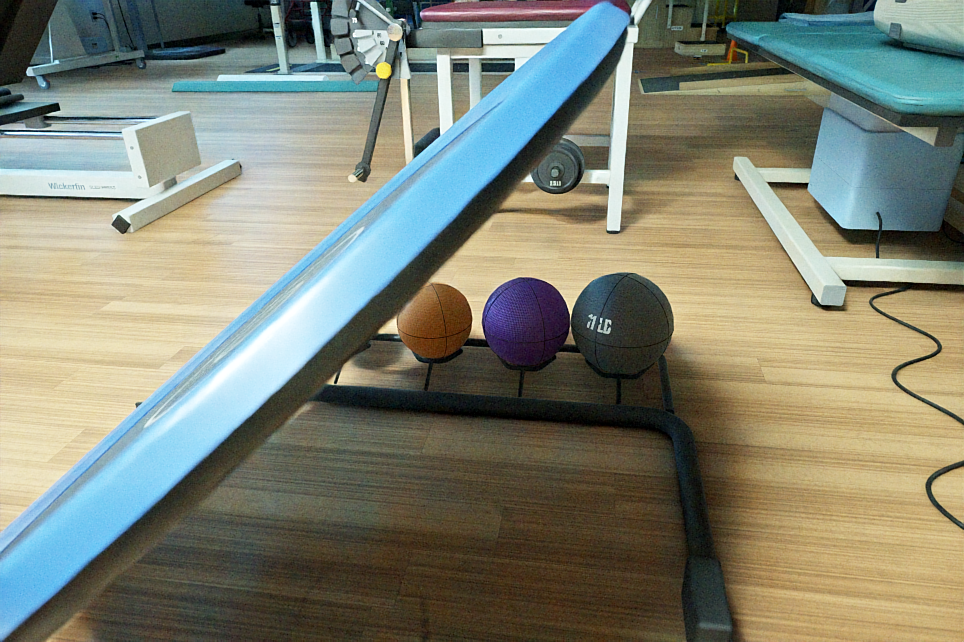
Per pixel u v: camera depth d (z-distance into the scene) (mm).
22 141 3522
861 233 2050
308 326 265
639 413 1177
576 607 857
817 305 1609
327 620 846
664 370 1291
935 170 1781
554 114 342
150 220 2268
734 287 1717
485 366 1392
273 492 1061
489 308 1229
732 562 917
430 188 295
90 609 868
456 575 906
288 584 898
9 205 2490
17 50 2417
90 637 831
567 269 1843
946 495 1025
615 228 2075
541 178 1967
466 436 1181
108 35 7202
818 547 938
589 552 938
